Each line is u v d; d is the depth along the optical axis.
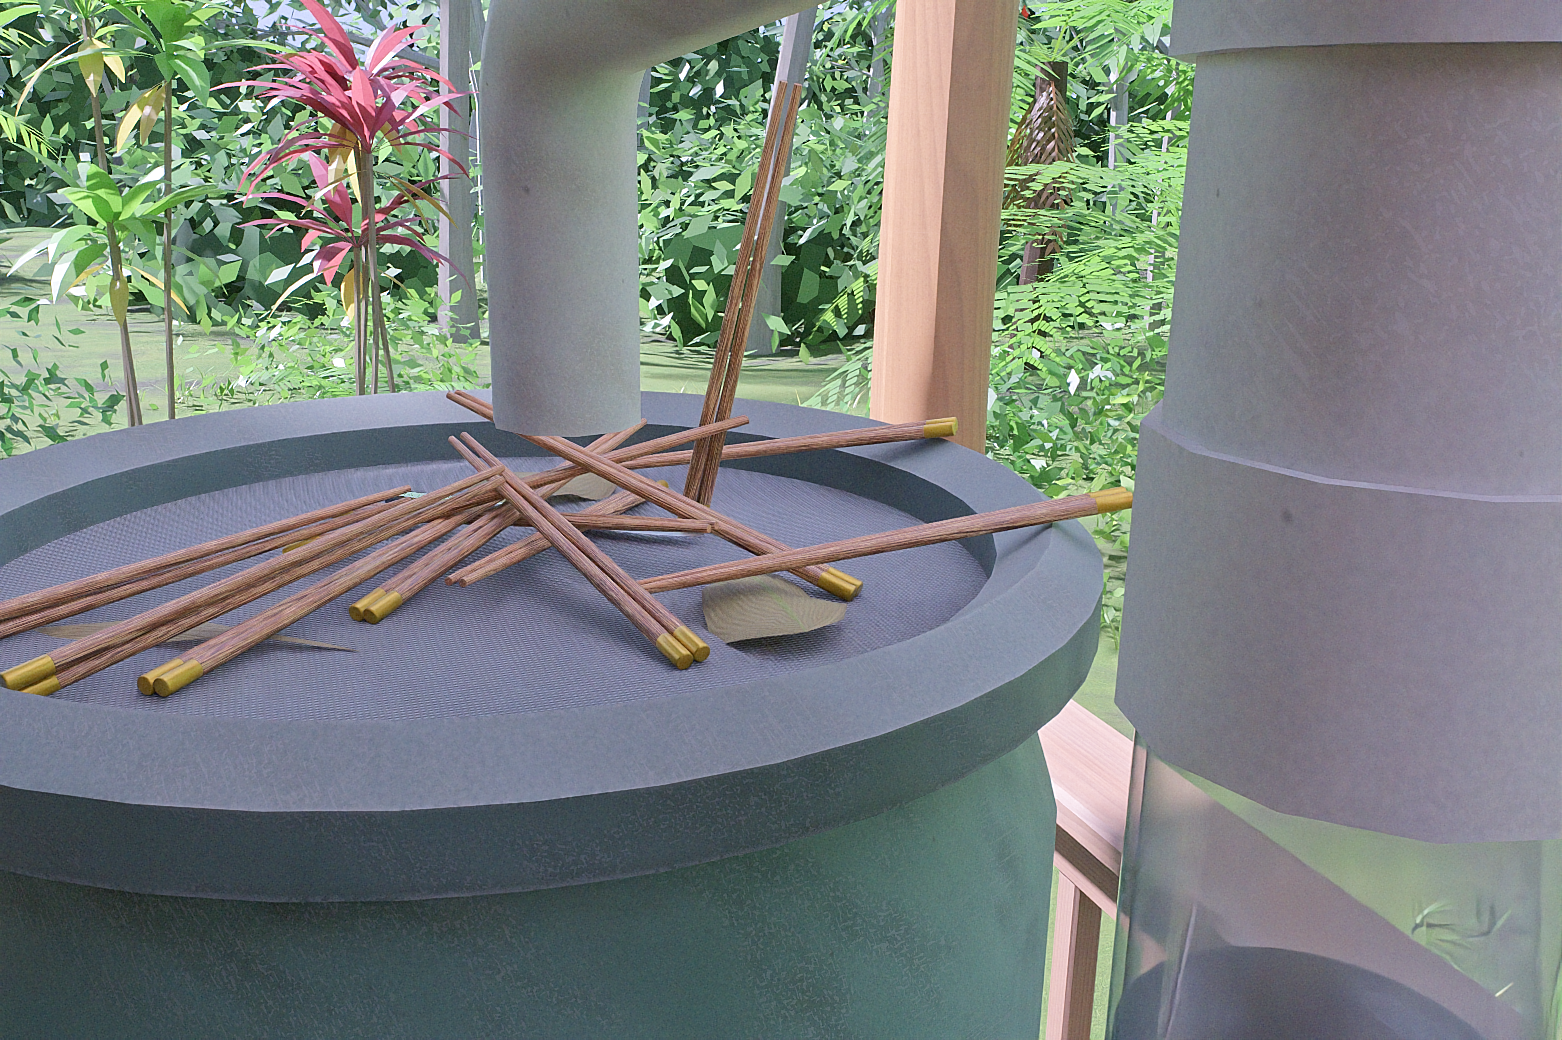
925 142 1.339
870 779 0.454
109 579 0.614
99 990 0.456
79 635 0.590
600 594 0.657
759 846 0.436
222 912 0.447
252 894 0.402
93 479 0.749
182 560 0.642
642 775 0.415
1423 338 0.213
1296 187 0.221
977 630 0.510
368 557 0.649
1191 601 0.246
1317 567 0.225
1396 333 0.214
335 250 5.419
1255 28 0.217
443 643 0.592
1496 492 0.215
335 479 0.858
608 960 0.459
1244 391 0.235
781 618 0.593
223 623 0.610
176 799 0.397
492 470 0.682
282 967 0.445
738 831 0.431
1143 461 0.264
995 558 0.656
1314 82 0.215
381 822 0.397
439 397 0.920
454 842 0.402
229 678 0.550
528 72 0.522
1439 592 0.218
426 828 0.399
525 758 0.411
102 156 4.994
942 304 1.370
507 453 0.923
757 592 0.625
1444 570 0.217
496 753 0.411
